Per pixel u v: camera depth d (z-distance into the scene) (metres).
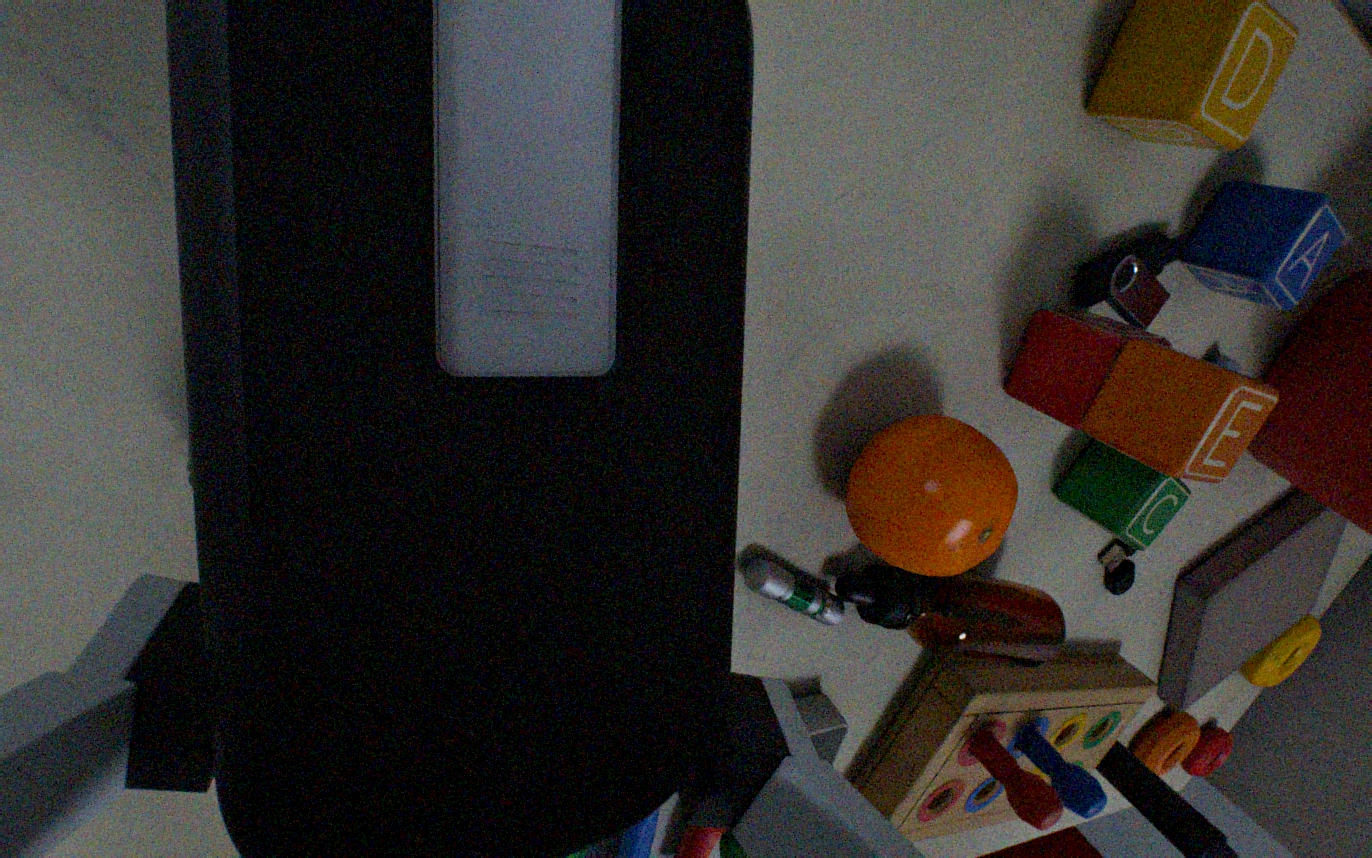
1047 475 0.315
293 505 0.061
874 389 0.243
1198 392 0.205
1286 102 0.265
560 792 0.080
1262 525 0.442
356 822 0.067
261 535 0.060
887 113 0.195
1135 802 0.450
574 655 0.079
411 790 0.070
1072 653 0.421
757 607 0.272
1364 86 0.282
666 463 0.082
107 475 0.154
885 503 0.224
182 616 0.074
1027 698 0.351
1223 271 0.264
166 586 0.077
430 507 0.068
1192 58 0.193
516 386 0.071
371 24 0.059
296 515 0.061
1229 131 0.203
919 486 0.217
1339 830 0.630
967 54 0.196
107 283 0.138
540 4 0.069
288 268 0.058
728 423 0.087
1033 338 0.257
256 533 0.060
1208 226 0.270
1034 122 0.218
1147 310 0.272
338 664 0.065
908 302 0.231
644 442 0.080
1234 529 0.439
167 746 0.071
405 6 0.061
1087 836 1.695
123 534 0.162
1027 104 0.213
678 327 0.081
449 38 0.065
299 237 0.059
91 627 0.168
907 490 0.219
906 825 0.363
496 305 0.071
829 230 0.205
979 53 0.198
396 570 0.067
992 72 0.203
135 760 0.071
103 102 0.125
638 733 0.085
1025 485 0.312
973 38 0.195
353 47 0.059
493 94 0.068
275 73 0.056
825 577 0.281
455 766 0.072
